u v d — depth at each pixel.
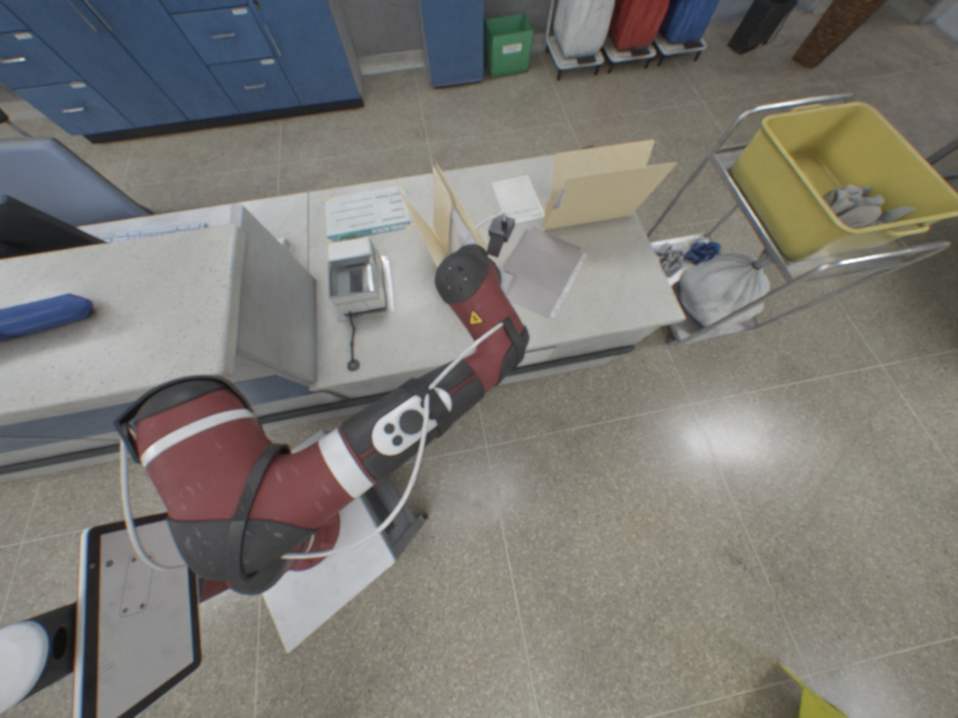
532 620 1.271
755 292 1.295
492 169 1.151
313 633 1.264
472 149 2.216
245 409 0.370
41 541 1.390
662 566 1.331
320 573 0.863
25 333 0.531
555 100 2.390
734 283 1.312
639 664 1.219
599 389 1.601
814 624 1.257
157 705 1.193
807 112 0.994
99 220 1.126
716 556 1.342
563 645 1.242
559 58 2.382
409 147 2.229
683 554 1.345
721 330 1.527
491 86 2.456
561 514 1.404
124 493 0.326
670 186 2.075
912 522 1.379
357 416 0.377
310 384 0.873
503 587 1.311
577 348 1.091
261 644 1.254
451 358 0.895
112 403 0.724
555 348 1.033
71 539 1.391
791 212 0.954
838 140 1.082
